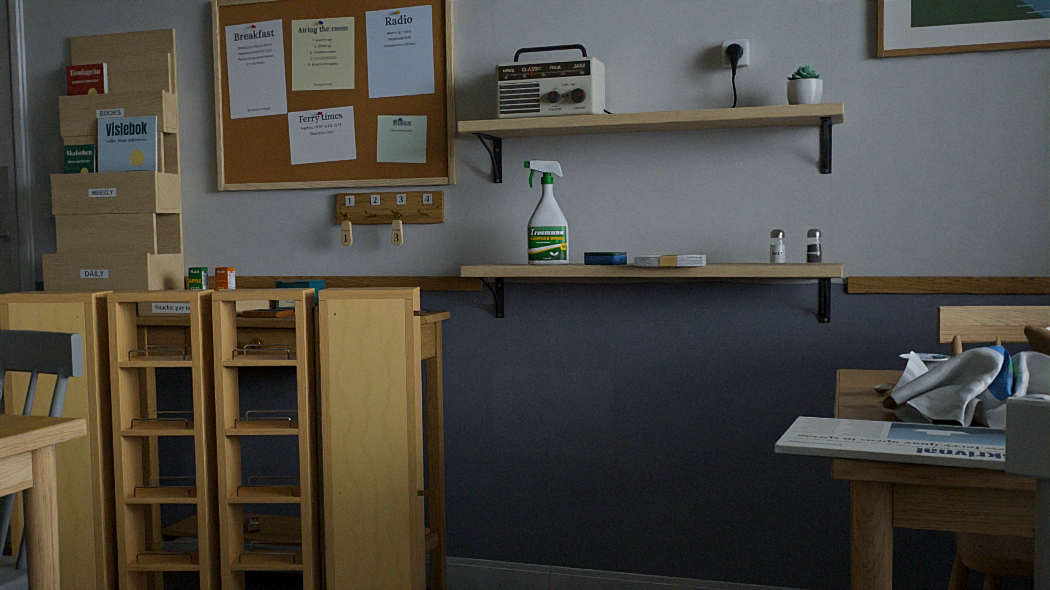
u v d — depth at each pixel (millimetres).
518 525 2792
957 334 2088
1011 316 2076
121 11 3071
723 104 2544
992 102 2357
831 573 2543
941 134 2395
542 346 2735
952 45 2365
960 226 2396
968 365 1424
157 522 2778
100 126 3025
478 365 2795
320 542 2223
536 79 2564
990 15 2336
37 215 3220
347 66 2840
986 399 1409
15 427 1477
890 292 2445
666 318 2626
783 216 2519
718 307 2583
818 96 2358
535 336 2739
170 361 2120
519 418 2769
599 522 2720
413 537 2130
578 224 2681
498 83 2597
